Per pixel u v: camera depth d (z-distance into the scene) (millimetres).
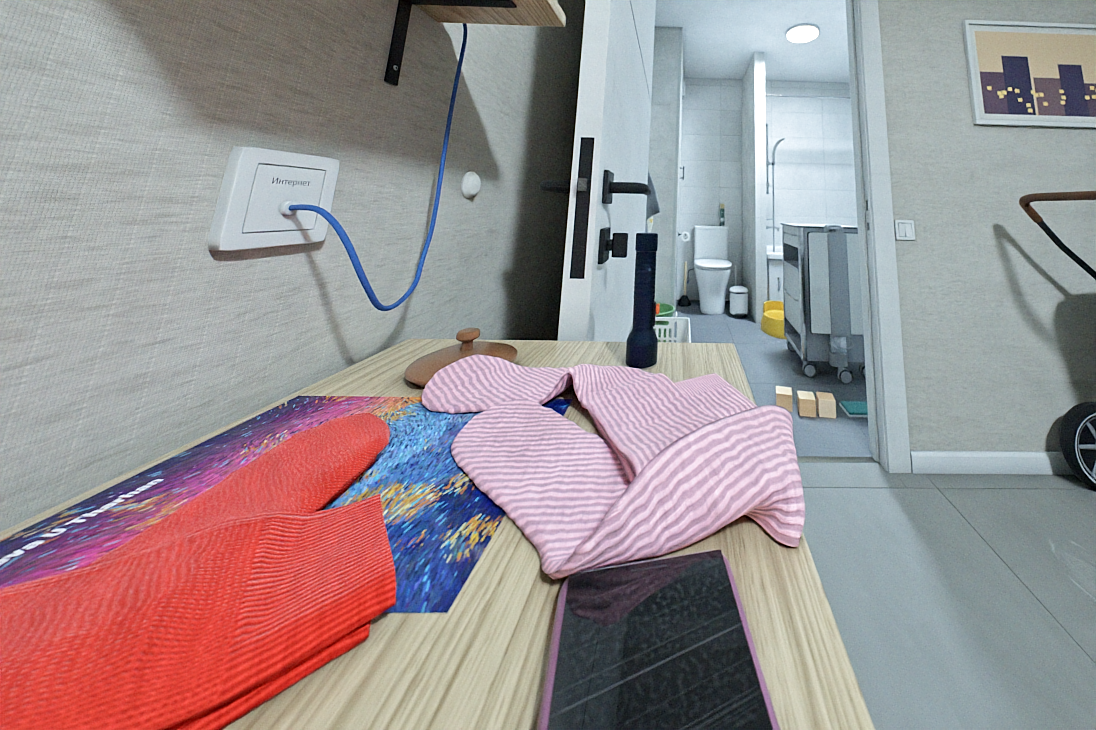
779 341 2649
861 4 1666
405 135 453
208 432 271
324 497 190
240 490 188
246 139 290
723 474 191
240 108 285
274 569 144
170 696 109
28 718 96
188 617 122
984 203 1531
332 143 360
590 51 546
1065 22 1691
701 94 4188
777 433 227
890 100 1600
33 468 198
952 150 1568
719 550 168
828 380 2058
